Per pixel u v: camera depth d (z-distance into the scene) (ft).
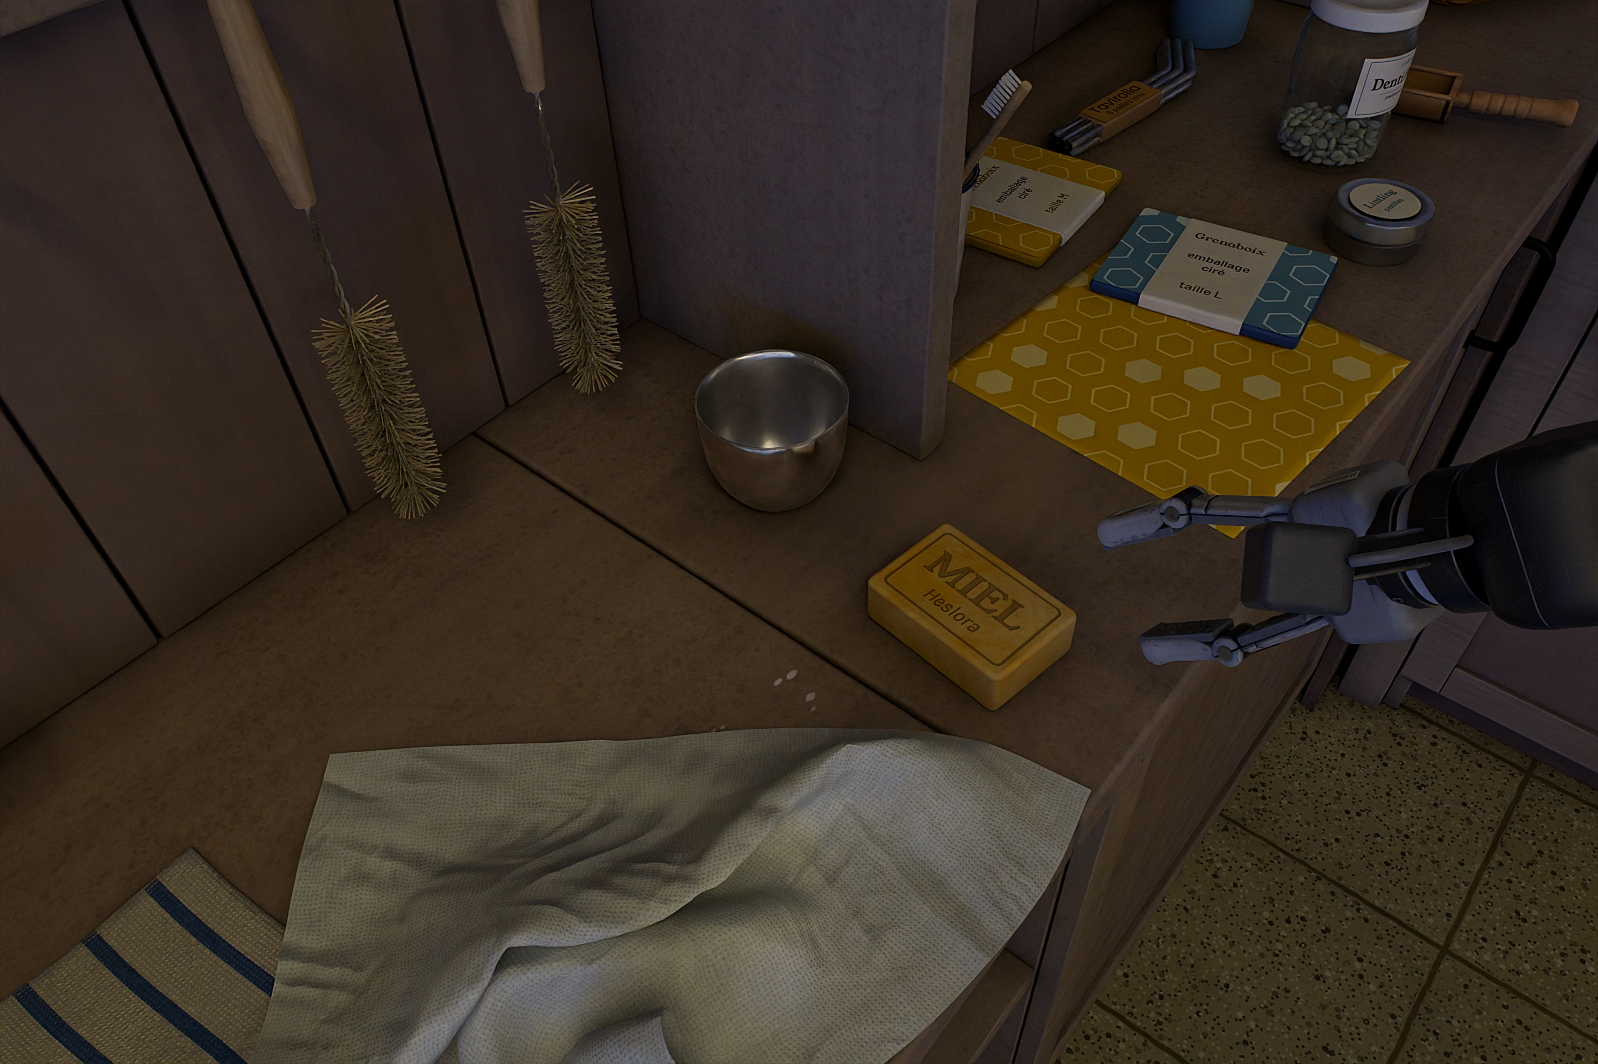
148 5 1.488
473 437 2.268
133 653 1.903
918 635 1.823
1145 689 1.806
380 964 1.511
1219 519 1.400
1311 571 1.030
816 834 1.645
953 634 1.778
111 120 1.515
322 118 1.738
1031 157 2.857
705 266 2.257
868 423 2.206
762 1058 1.443
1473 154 2.851
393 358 1.696
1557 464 1.049
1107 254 2.613
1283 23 3.384
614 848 1.594
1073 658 1.851
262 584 2.022
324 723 1.817
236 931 1.582
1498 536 1.093
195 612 1.960
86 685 1.862
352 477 2.089
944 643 1.776
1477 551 1.122
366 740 1.793
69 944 1.583
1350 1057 4.173
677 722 1.795
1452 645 4.701
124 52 1.491
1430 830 4.766
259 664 1.902
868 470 2.163
